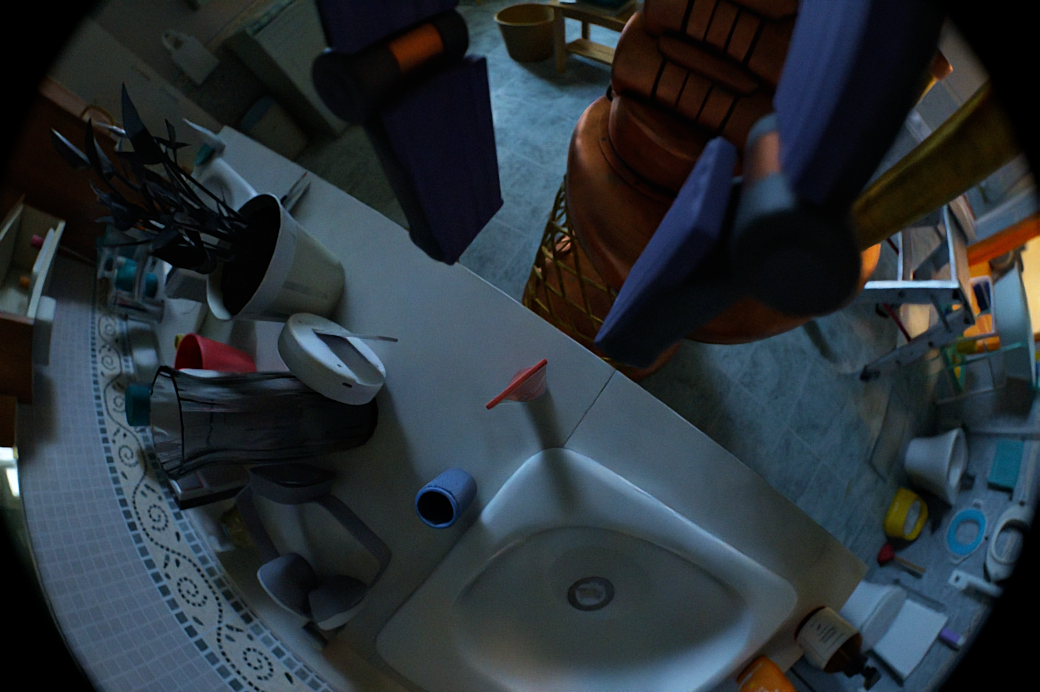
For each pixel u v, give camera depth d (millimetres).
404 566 269
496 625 295
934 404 728
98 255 252
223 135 453
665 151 209
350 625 264
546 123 1275
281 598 210
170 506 227
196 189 409
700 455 249
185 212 105
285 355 199
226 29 573
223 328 344
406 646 237
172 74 490
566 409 271
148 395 125
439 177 51
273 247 205
